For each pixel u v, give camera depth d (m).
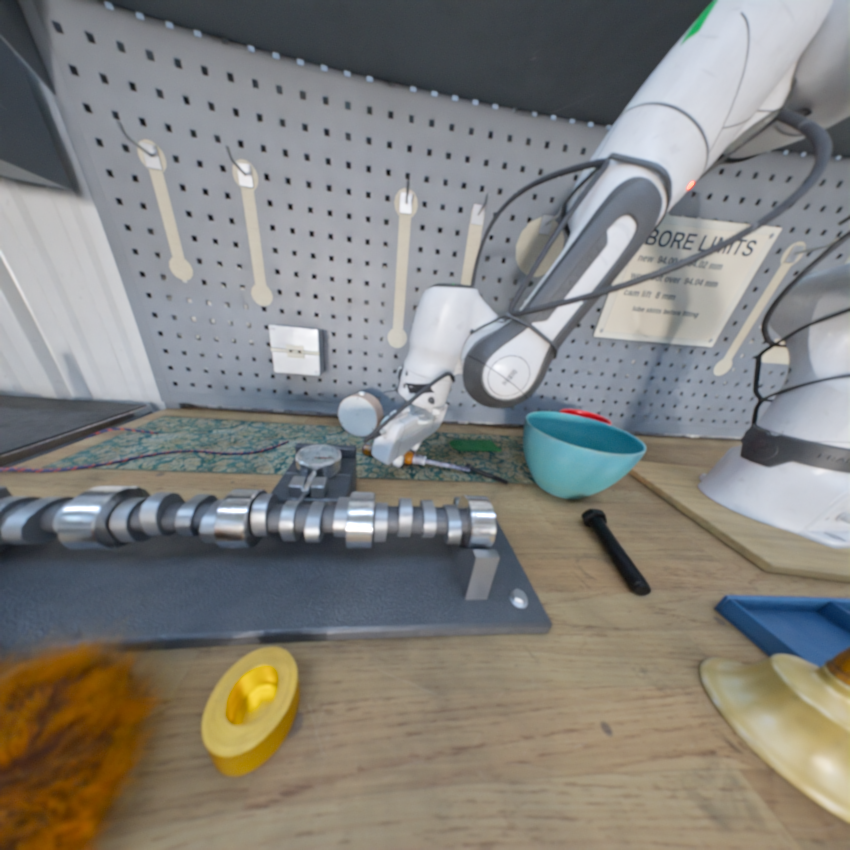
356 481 0.458
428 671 0.220
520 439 0.709
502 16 0.360
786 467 0.422
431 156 0.509
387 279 0.586
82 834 0.128
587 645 0.251
